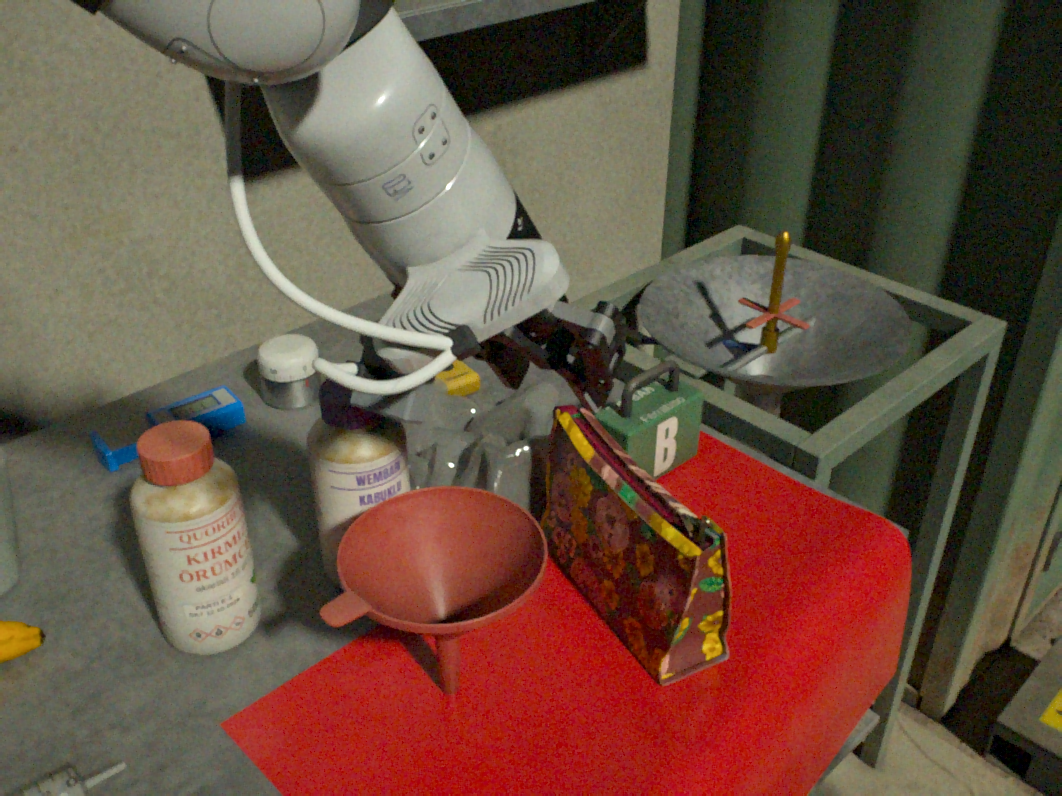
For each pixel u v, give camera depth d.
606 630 0.828
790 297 1.414
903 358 1.611
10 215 1.037
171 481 0.730
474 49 1.359
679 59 1.703
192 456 0.727
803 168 1.621
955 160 1.438
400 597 0.736
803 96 1.564
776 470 1.003
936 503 1.453
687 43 1.686
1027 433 1.496
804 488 0.980
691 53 1.693
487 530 0.757
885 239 1.553
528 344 0.560
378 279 1.401
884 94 1.469
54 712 0.762
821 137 1.590
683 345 1.302
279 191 1.240
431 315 0.460
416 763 0.724
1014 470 1.533
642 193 1.722
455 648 0.748
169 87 1.097
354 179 0.430
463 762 0.724
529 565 0.719
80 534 0.927
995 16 1.334
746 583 0.872
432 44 1.309
